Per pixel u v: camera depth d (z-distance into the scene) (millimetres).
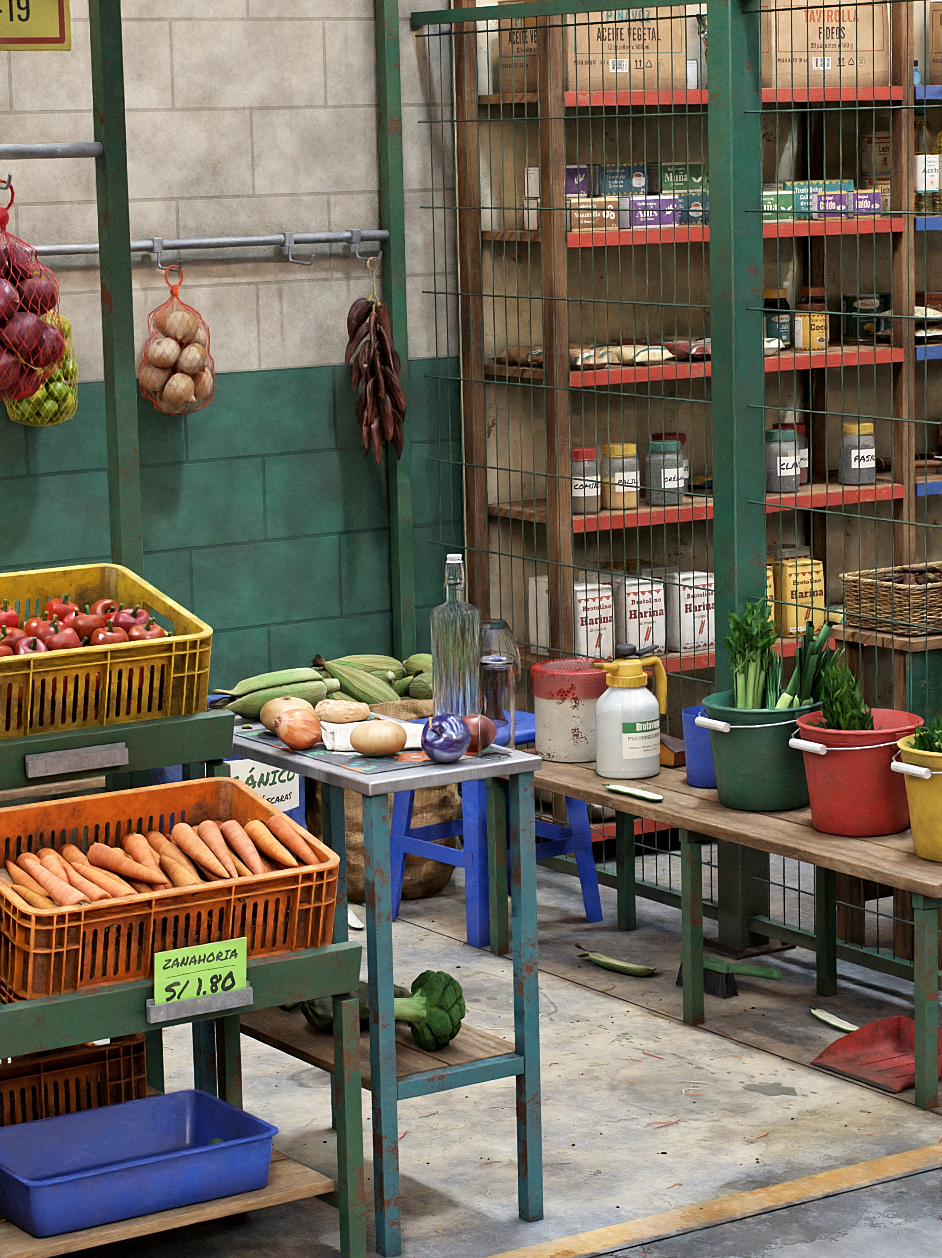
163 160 7219
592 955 6710
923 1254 4948
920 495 8003
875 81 7837
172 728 4972
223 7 7257
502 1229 5107
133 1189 4684
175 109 7221
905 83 7830
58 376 6918
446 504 7742
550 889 7388
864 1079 5849
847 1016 6276
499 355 7689
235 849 4747
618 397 7949
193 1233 5125
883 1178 5308
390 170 7477
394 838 7105
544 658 7682
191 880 4620
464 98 7389
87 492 7211
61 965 4520
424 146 7591
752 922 6769
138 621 5037
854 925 6715
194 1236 5111
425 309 7645
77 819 4864
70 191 7102
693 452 8096
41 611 5210
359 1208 4838
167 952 4568
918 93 7849
